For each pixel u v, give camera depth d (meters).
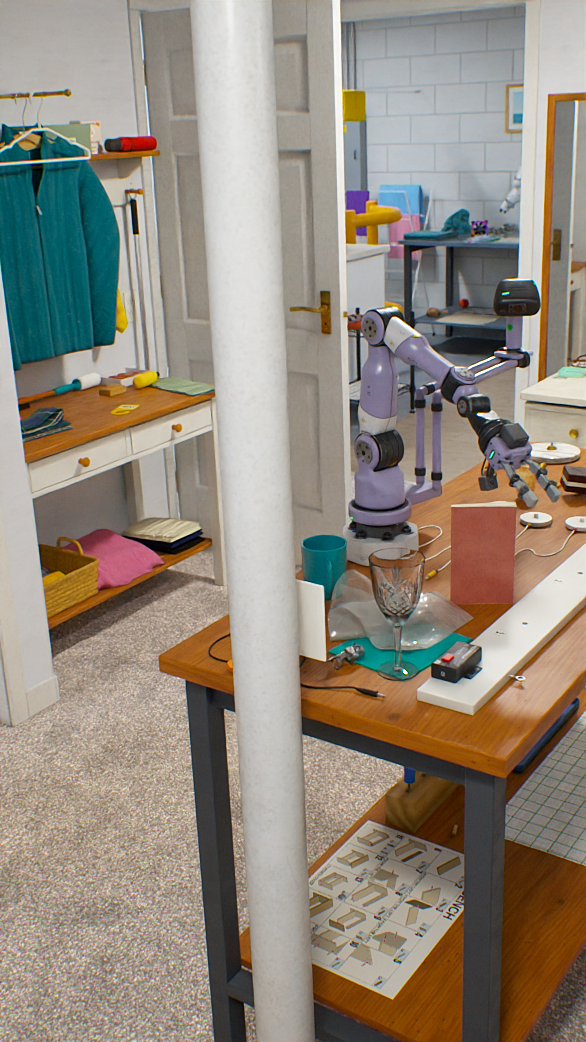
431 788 2.388
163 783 2.993
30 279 3.574
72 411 3.745
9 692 3.271
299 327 4.049
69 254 3.687
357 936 2.062
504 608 1.911
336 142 3.717
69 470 3.465
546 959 1.989
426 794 2.371
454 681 1.628
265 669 1.462
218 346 1.336
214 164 1.258
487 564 1.906
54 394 3.922
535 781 2.510
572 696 1.657
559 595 1.909
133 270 4.249
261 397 1.342
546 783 2.501
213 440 4.040
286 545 1.422
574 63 4.264
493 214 8.231
